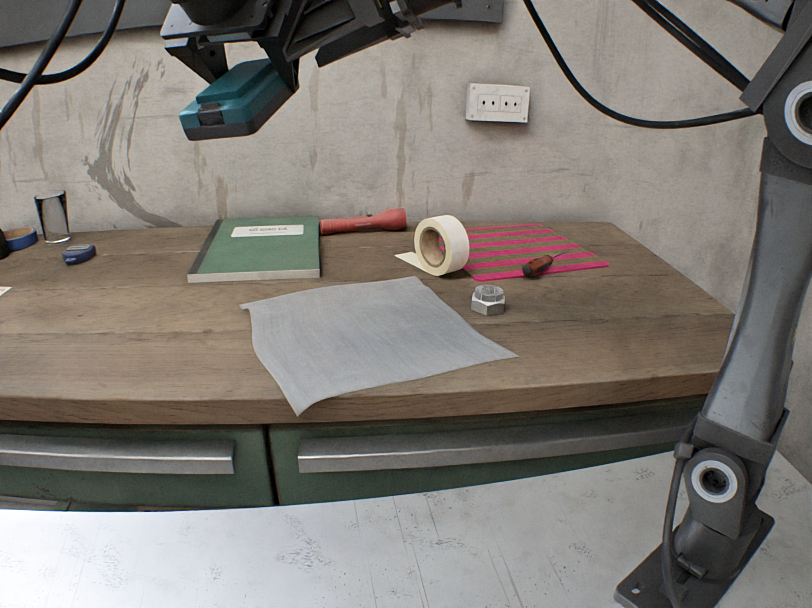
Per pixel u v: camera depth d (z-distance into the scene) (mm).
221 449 613
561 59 488
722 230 1288
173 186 1088
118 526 447
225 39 427
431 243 917
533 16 476
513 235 1090
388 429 649
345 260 948
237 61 1003
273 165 1099
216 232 1028
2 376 574
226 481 656
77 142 1018
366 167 1125
